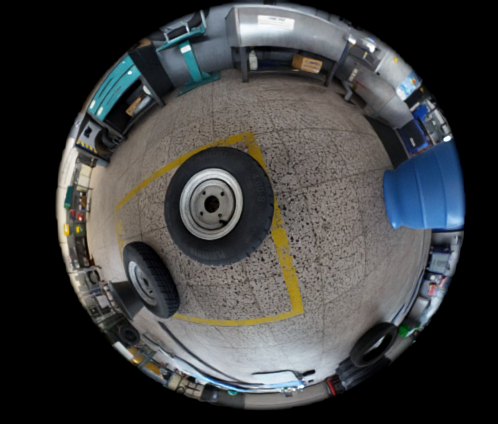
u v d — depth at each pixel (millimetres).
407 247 370
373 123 520
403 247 375
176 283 367
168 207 310
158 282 267
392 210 370
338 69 395
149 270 265
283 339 320
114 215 401
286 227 408
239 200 332
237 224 318
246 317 352
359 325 290
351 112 520
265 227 309
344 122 491
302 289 374
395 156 476
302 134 461
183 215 324
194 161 330
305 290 373
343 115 504
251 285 378
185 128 473
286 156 443
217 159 332
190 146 453
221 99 506
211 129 465
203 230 337
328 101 522
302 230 406
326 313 345
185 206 339
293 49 381
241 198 326
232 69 620
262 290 375
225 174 341
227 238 308
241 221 315
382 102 271
